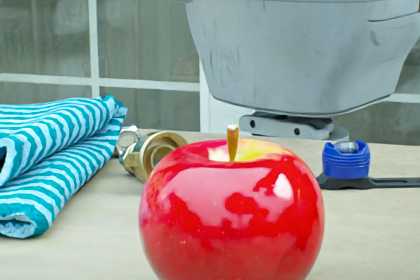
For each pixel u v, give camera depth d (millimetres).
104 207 540
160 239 385
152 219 388
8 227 493
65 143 561
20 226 492
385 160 623
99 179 589
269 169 384
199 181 379
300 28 804
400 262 461
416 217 521
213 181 378
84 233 501
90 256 471
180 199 379
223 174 379
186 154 402
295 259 384
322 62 804
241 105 868
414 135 4116
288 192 381
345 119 4388
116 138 616
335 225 510
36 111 613
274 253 377
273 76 832
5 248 482
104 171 604
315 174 596
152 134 559
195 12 873
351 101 827
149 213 391
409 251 475
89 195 560
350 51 796
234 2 834
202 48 876
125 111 632
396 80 881
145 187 402
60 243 488
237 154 412
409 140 4040
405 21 824
